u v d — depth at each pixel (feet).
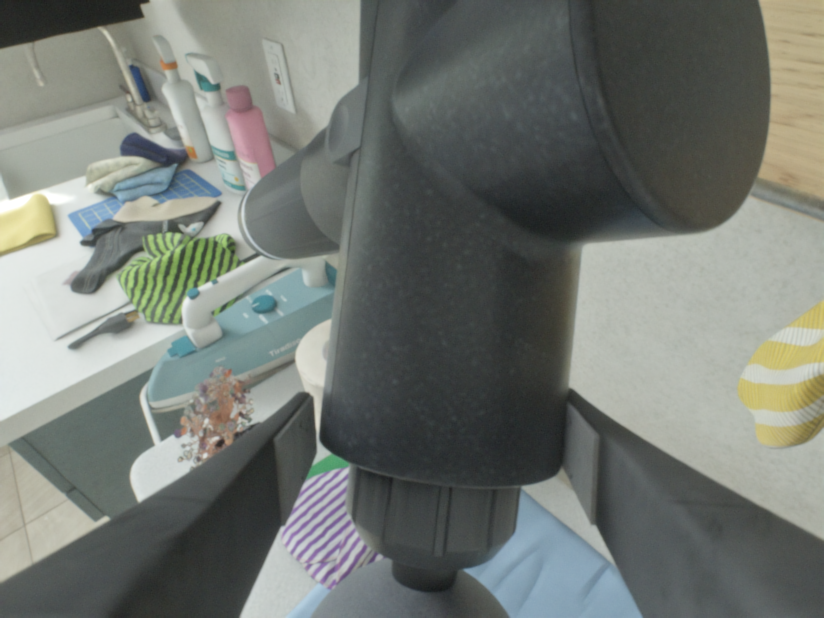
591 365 1.853
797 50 0.902
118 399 2.280
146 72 4.834
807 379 0.858
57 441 2.175
